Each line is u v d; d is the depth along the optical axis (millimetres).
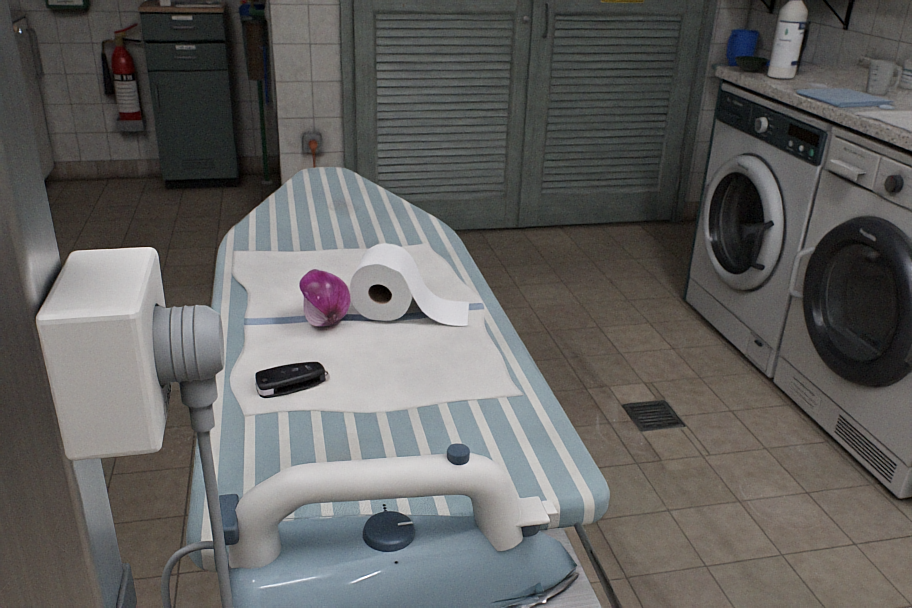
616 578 1870
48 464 362
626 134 3801
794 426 2452
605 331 2970
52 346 327
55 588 393
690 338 2941
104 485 423
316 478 573
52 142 4248
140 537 1941
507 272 3427
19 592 389
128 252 380
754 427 2441
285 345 995
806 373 2475
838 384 2334
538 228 3908
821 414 2421
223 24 3922
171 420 2379
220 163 4209
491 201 3792
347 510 729
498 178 3766
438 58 3463
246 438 822
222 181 4298
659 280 3398
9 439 353
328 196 1508
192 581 1821
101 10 4028
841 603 1822
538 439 836
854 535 2025
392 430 842
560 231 3882
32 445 357
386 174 3643
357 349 992
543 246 3701
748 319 2765
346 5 3261
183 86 4006
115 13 4047
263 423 847
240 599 566
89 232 3683
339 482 575
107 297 337
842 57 3085
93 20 4040
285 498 569
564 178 3833
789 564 1929
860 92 2408
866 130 2134
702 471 2239
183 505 2047
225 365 950
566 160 3802
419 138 3598
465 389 916
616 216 3970
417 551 608
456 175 3710
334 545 608
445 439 831
